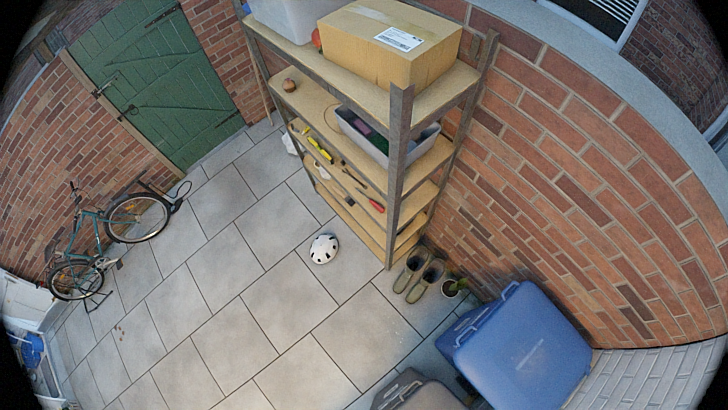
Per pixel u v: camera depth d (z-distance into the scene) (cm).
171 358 179.1
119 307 196.9
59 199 151.7
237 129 279.1
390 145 66.8
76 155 148.6
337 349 183.9
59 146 131.0
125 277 210.2
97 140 158.5
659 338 60.6
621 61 47.9
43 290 155.5
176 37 160.0
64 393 144.3
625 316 73.7
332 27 61.5
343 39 62.5
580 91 50.1
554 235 87.4
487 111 79.4
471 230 137.6
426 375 172.8
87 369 165.3
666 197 43.3
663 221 46.5
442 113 68.0
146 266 215.0
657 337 61.5
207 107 225.7
